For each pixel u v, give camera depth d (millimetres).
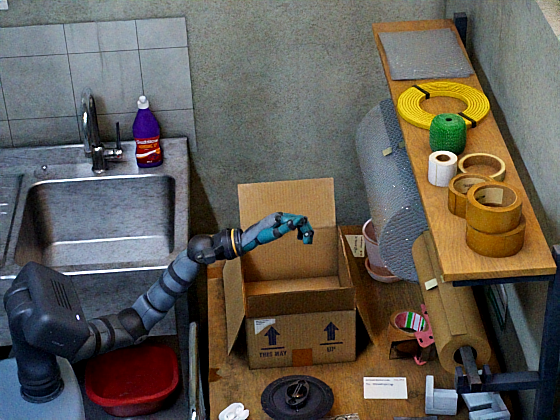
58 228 3512
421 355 2810
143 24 3288
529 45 2404
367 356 2863
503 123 2683
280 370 2833
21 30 3277
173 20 3287
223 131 3505
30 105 3410
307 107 3476
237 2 3276
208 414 3161
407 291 3063
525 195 2305
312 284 3095
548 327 2210
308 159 3578
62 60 3336
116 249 3501
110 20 3284
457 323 2356
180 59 3355
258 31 3329
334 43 3364
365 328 2948
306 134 3528
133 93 3408
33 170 3480
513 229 2134
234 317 2838
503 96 2666
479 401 2699
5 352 3720
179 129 3484
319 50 3374
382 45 2856
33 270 2081
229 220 3687
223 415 2677
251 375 2823
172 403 3586
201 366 3061
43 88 3382
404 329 2940
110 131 3474
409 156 2448
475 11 2912
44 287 2048
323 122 3508
